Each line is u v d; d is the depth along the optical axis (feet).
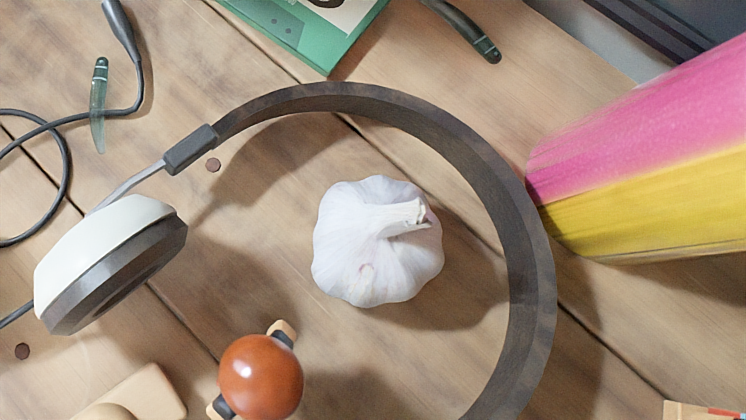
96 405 0.863
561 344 0.983
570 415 0.956
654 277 0.990
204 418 1.027
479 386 0.983
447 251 1.044
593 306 0.991
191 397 1.038
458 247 1.043
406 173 1.095
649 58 1.085
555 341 0.985
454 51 1.133
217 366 1.047
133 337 1.077
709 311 0.967
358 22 1.142
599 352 0.973
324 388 1.014
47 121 1.208
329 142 1.121
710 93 0.681
